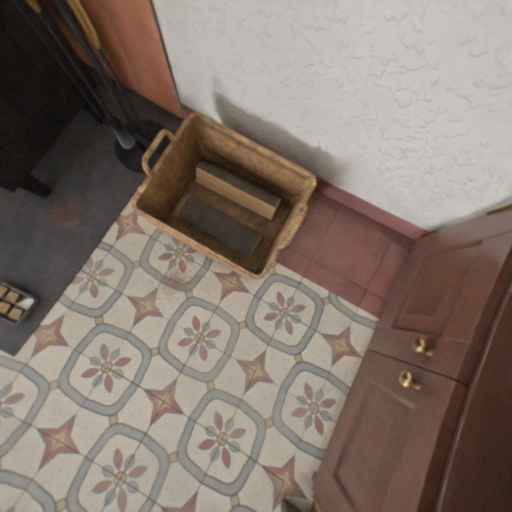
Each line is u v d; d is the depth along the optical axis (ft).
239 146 2.824
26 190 3.083
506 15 1.436
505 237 2.073
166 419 2.965
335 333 3.167
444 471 1.734
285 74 2.241
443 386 1.878
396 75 1.847
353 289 3.265
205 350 3.095
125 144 3.267
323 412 3.018
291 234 2.361
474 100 1.779
